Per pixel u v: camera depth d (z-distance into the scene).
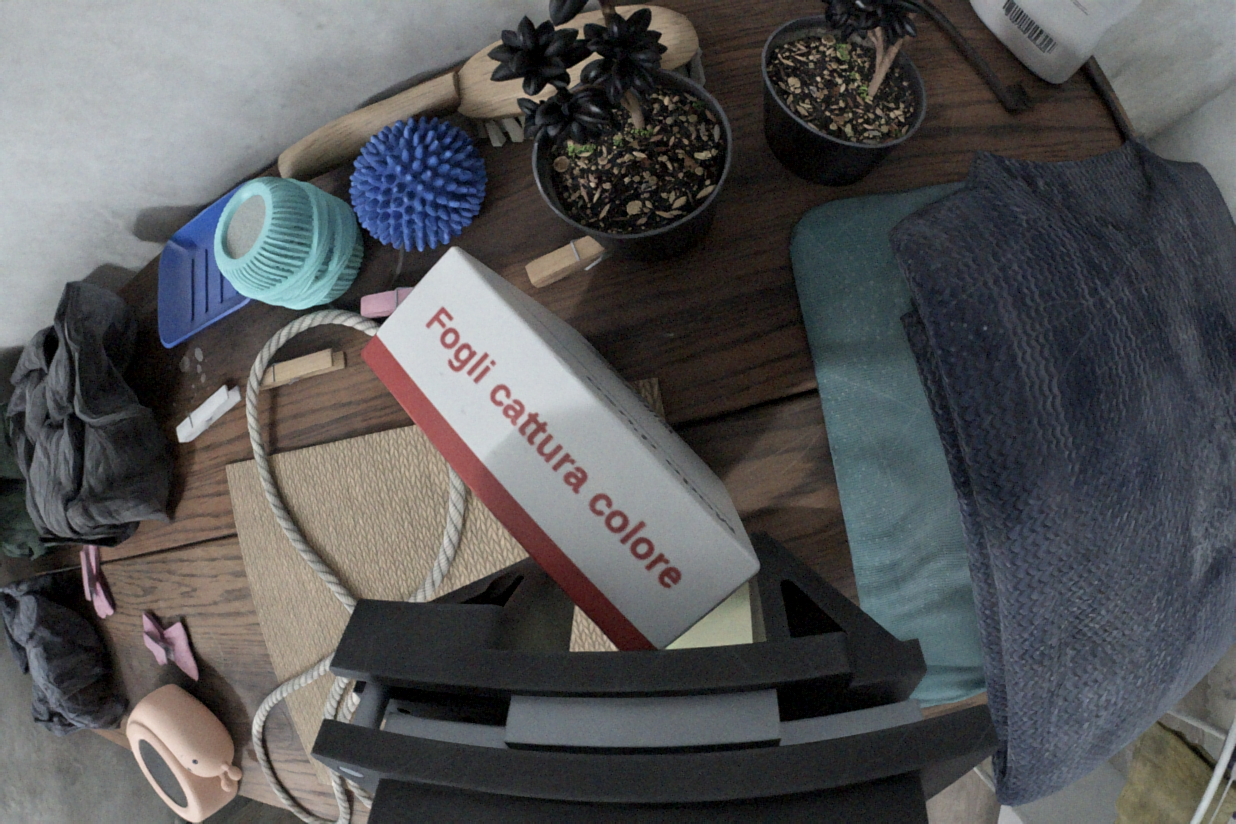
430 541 0.253
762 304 0.226
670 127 0.173
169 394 0.302
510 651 0.075
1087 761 0.098
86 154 0.179
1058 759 0.102
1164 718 0.484
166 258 0.283
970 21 0.195
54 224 0.210
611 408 0.107
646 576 0.103
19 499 0.291
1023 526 0.118
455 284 0.110
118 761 0.412
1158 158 0.118
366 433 0.264
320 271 0.229
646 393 0.233
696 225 0.184
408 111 0.221
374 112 0.222
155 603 0.313
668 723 0.063
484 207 0.251
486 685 0.071
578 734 0.064
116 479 0.248
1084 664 0.103
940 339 0.134
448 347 0.111
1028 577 0.116
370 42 0.222
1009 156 0.197
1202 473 0.096
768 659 0.066
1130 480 0.108
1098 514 0.109
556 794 0.055
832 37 0.173
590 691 0.068
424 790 0.059
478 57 0.216
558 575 0.106
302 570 0.271
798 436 0.223
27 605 0.276
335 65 0.229
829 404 0.207
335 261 0.232
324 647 0.269
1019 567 0.118
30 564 0.397
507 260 0.248
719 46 0.227
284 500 0.273
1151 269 0.113
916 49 0.205
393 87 0.268
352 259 0.250
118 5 0.105
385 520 0.258
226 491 0.287
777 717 0.061
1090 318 0.118
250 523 0.279
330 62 0.225
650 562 0.103
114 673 0.342
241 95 0.217
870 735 0.052
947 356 0.133
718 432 0.230
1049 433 0.119
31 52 0.086
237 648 0.290
